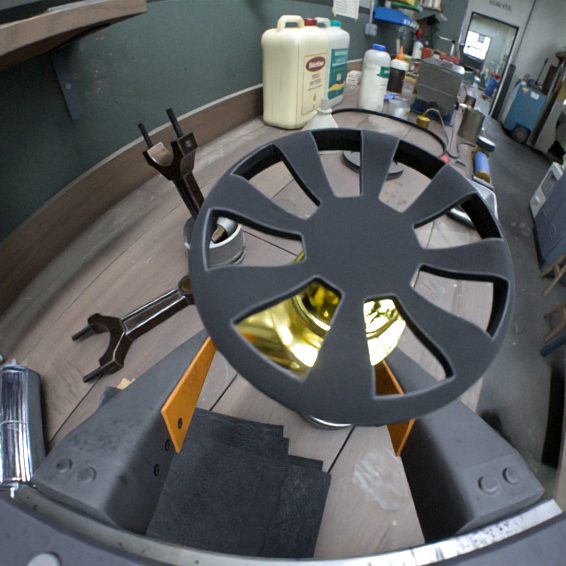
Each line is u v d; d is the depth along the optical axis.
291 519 0.176
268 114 0.634
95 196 0.417
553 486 0.678
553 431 0.850
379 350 0.072
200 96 0.537
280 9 0.550
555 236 1.335
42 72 0.229
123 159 0.434
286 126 0.636
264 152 0.057
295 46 0.466
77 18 0.129
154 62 0.388
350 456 0.230
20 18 0.157
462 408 0.059
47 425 0.220
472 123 0.661
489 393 1.038
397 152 0.062
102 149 0.403
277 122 0.638
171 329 0.313
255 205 0.051
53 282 0.351
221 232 0.354
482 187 0.495
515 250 1.642
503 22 2.622
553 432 0.846
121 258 0.381
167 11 0.332
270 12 0.532
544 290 1.413
